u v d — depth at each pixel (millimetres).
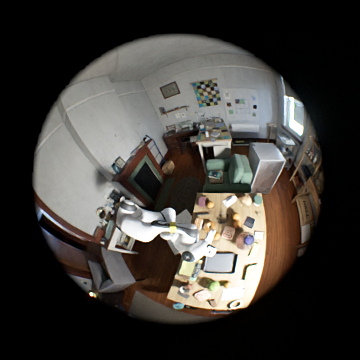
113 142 1179
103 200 1284
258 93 1118
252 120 1809
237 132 2332
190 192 1989
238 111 1807
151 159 1988
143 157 1771
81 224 821
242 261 438
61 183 596
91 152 868
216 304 209
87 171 1024
